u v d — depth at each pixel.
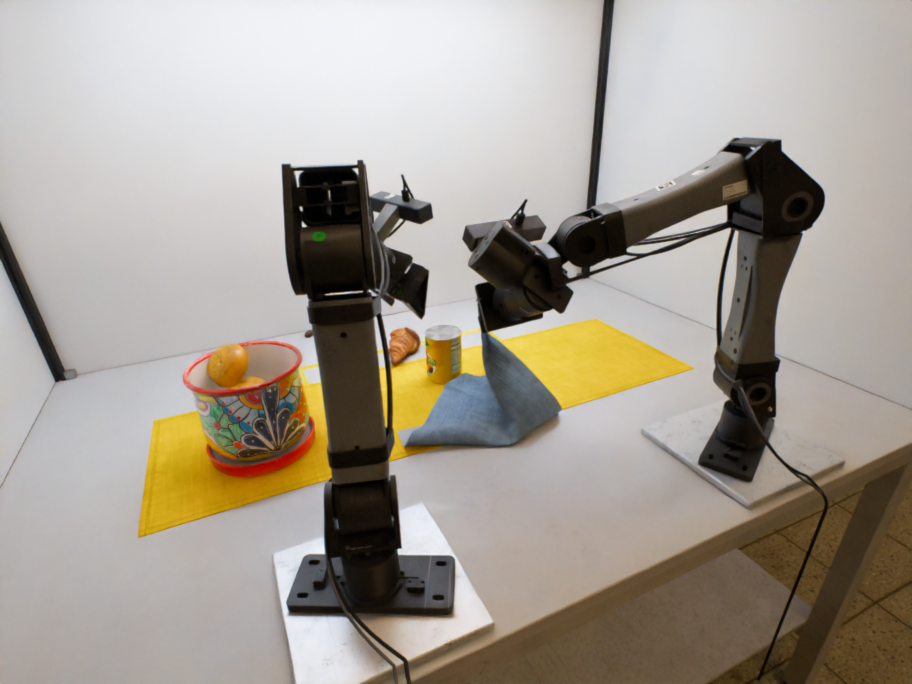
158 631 0.565
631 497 0.729
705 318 1.264
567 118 1.404
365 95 1.166
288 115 1.117
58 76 0.935
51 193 0.998
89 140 0.991
